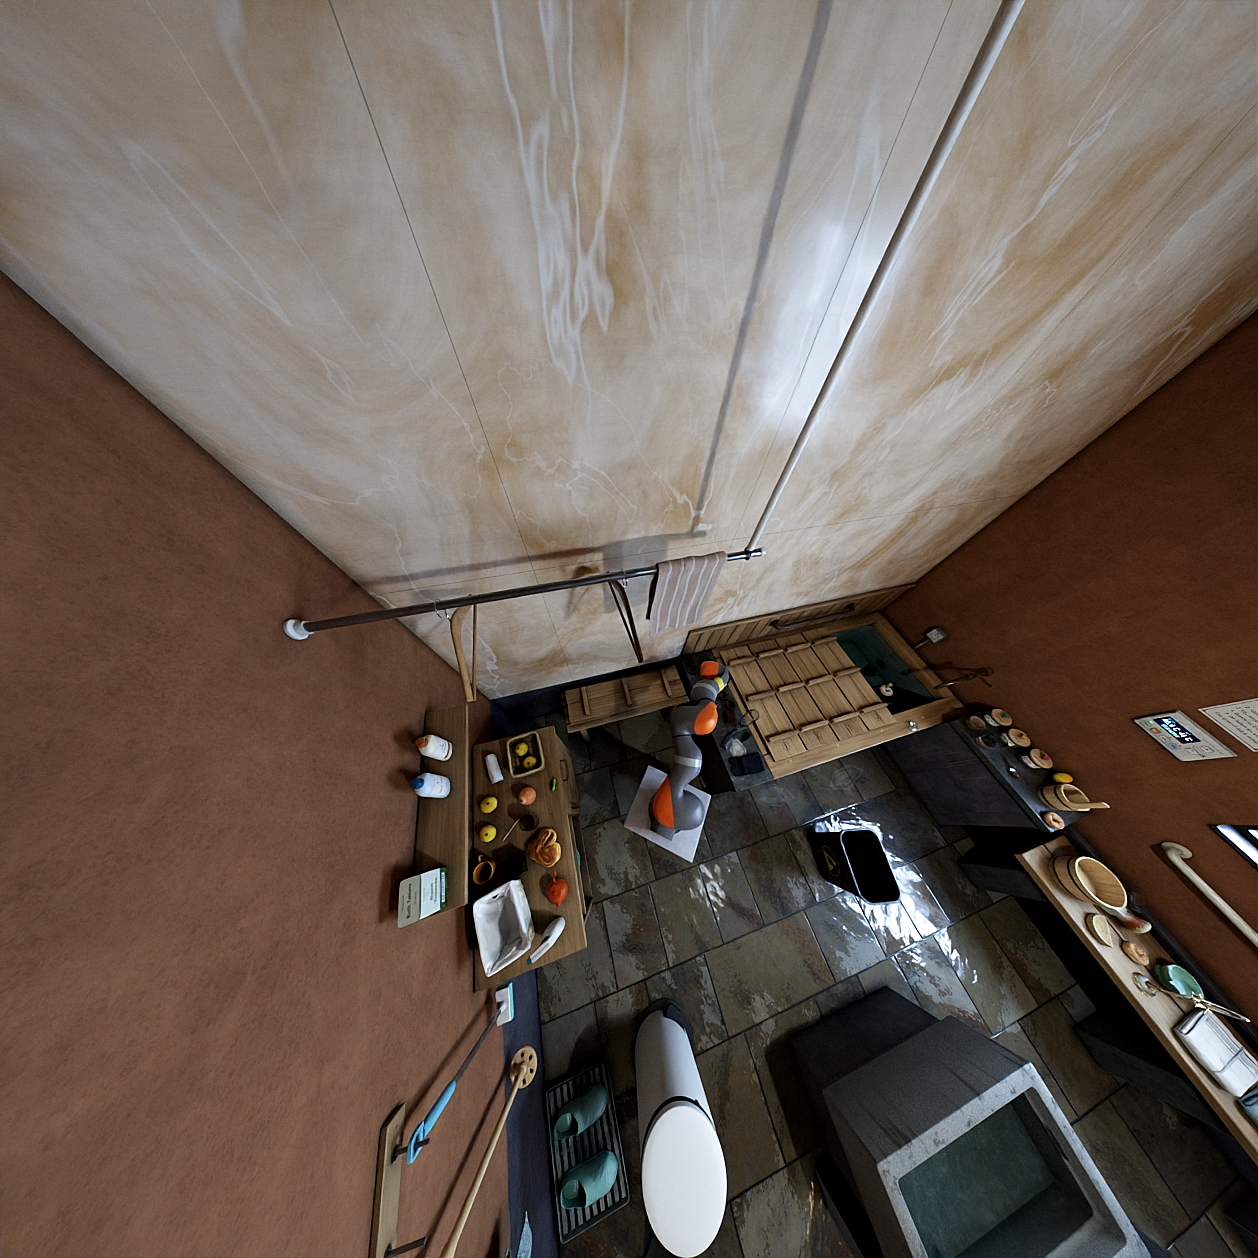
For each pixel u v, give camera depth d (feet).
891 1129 3.327
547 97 1.299
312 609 2.439
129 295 1.416
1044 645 5.270
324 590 2.603
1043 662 5.327
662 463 2.847
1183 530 3.881
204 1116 1.310
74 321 1.433
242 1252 1.327
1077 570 4.753
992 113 1.660
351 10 1.079
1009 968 5.569
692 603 3.408
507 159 1.391
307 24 1.079
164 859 1.364
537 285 1.729
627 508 3.161
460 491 2.560
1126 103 1.762
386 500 2.461
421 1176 2.248
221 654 1.757
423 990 2.673
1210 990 4.366
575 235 1.620
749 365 2.362
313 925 1.911
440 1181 2.399
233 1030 1.456
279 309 1.561
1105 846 5.110
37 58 1.017
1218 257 2.656
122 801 1.285
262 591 2.075
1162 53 1.647
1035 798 5.243
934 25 1.402
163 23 1.024
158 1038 1.238
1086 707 4.973
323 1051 1.808
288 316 1.586
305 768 2.089
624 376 2.201
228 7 1.030
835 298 2.156
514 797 4.416
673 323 2.030
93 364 1.504
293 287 1.518
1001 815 5.622
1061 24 1.489
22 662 1.131
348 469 2.215
